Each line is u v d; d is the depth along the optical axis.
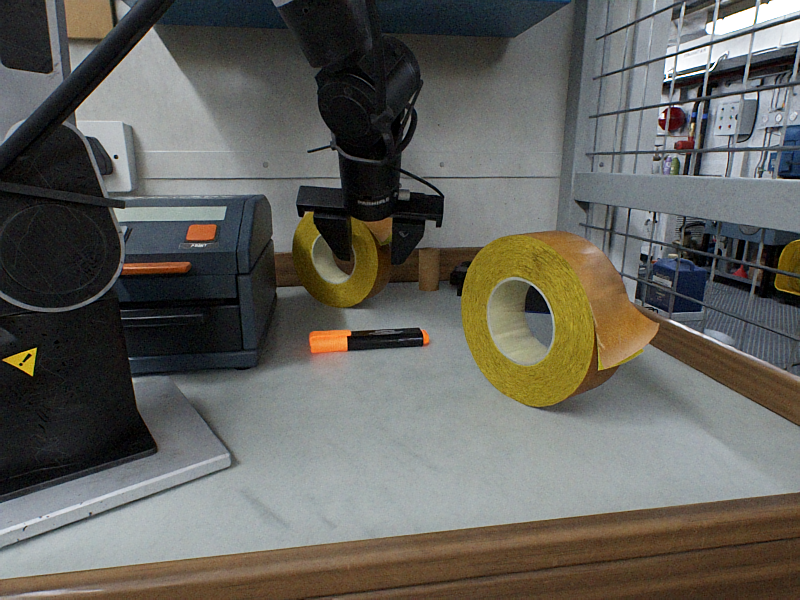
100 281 0.257
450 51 0.696
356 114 0.384
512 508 0.262
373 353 0.474
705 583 0.238
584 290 0.315
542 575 0.222
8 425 0.258
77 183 0.242
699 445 0.321
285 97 0.680
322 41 0.352
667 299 3.480
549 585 0.223
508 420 0.352
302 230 0.619
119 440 0.293
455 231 0.765
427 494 0.273
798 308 3.753
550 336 0.521
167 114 0.664
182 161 0.679
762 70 4.493
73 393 0.269
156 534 0.244
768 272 3.997
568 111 0.732
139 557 0.230
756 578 0.242
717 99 5.014
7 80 0.232
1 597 0.187
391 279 0.747
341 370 0.436
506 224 0.774
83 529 0.247
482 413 0.361
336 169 0.712
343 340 0.474
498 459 0.305
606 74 0.661
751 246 4.687
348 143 0.415
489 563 0.215
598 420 0.352
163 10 0.180
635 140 0.758
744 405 0.373
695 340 0.434
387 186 0.466
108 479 0.269
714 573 0.237
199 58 0.652
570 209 0.742
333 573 0.204
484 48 0.702
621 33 0.725
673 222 5.042
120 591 0.192
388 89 0.380
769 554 0.239
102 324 0.277
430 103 0.710
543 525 0.224
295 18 0.345
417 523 0.251
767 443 0.323
